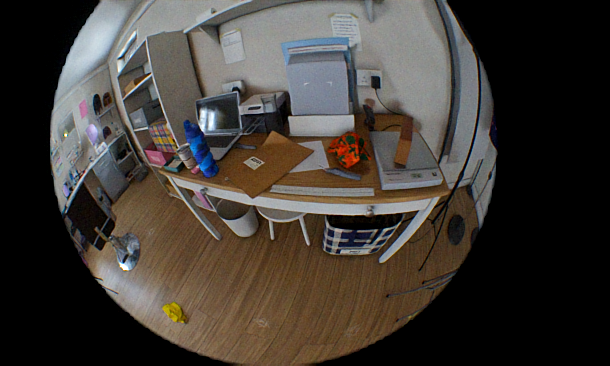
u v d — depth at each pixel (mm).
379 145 506
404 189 355
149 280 614
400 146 375
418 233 669
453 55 285
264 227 1155
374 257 708
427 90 582
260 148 706
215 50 902
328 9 586
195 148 529
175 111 896
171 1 700
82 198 365
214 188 629
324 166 537
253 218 1065
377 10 477
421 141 451
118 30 763
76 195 293
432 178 303
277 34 753
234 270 848
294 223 1140
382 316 233
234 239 1087
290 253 926
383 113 789
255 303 608
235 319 476
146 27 881
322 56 602
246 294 674
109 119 1717
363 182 434
